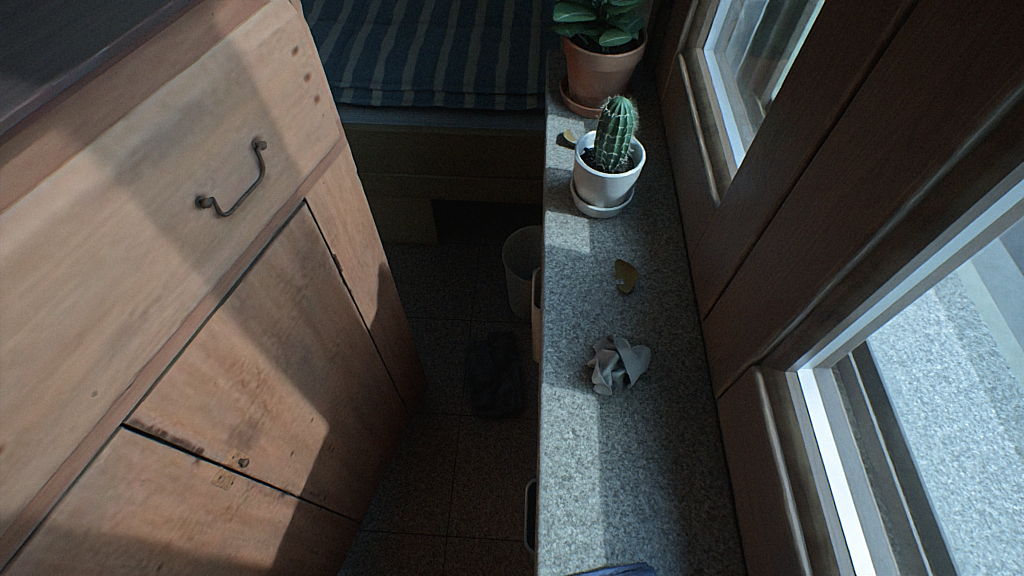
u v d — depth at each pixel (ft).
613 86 2.215
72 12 1.214
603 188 1.841
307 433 2.766
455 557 4.046
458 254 5.786
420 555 4.054
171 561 2.004
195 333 1.792
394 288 3.322
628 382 1.606
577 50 2.096
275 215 1.995
